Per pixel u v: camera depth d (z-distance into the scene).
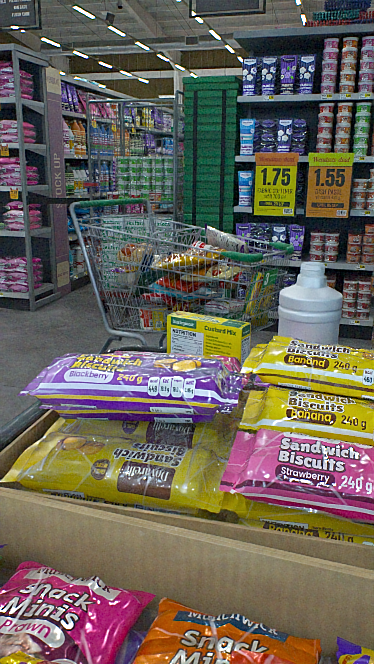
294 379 0.568
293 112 4.172
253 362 0.592
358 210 3.806
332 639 0.311
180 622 0.297
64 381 0.507
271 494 0.436
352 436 0.513
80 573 0.360
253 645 0.278
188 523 0.441
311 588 0.307
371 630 0.302
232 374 0.550
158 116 7.626
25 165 4.402
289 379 0.570
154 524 0.338
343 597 0.302
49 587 0.311
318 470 0.438
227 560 0.320
